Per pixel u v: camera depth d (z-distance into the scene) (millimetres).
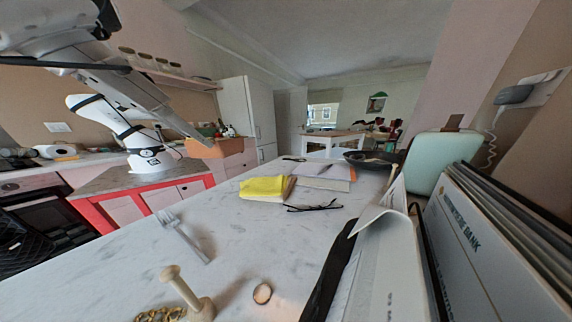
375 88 4059
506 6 429
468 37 578
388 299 63
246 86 1735
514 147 187
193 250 208
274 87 3265
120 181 513
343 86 4333
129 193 485
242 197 354
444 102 654
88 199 434
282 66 3348
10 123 867
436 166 299
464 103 523
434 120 710
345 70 3834
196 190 1383
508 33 404
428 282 144
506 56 395
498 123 373
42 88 933
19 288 169
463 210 117
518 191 173
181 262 197
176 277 102
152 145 586
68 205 752
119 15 364
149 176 558
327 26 2048
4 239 594
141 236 244
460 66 591
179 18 1502
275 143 2558
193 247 212
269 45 2521
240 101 1866
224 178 1667
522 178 171
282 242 227
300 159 729
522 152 177
